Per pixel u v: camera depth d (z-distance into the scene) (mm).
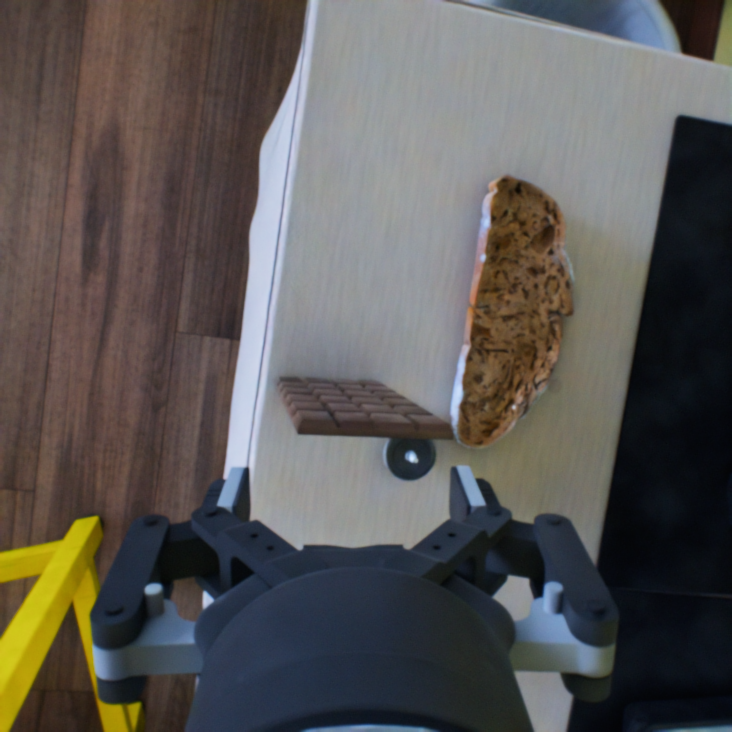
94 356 1164
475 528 217
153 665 184
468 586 197
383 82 451
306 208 453
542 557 230
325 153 450
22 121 1103
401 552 198
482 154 467
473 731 118
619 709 533
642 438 509
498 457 495
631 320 499
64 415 1167
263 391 463
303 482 474
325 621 139
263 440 466
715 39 1195
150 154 1140
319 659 129
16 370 1146
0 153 1103
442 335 478
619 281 494
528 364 478
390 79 451
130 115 1128
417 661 129
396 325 472
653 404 507
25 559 1050
